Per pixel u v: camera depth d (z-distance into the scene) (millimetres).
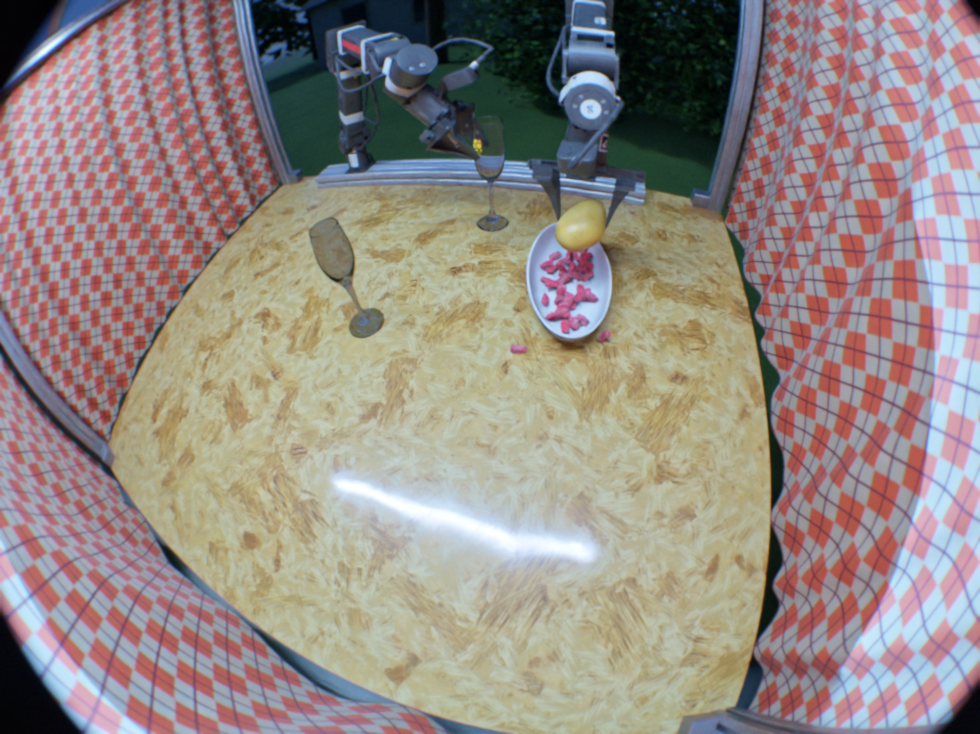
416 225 775
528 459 467
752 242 623
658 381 524
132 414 505
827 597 218
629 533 402
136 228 494
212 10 354
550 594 365
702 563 366
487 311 616
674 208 792
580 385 527
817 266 379
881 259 235
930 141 92
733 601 327
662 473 443
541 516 423
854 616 149
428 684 294
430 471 461
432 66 414
